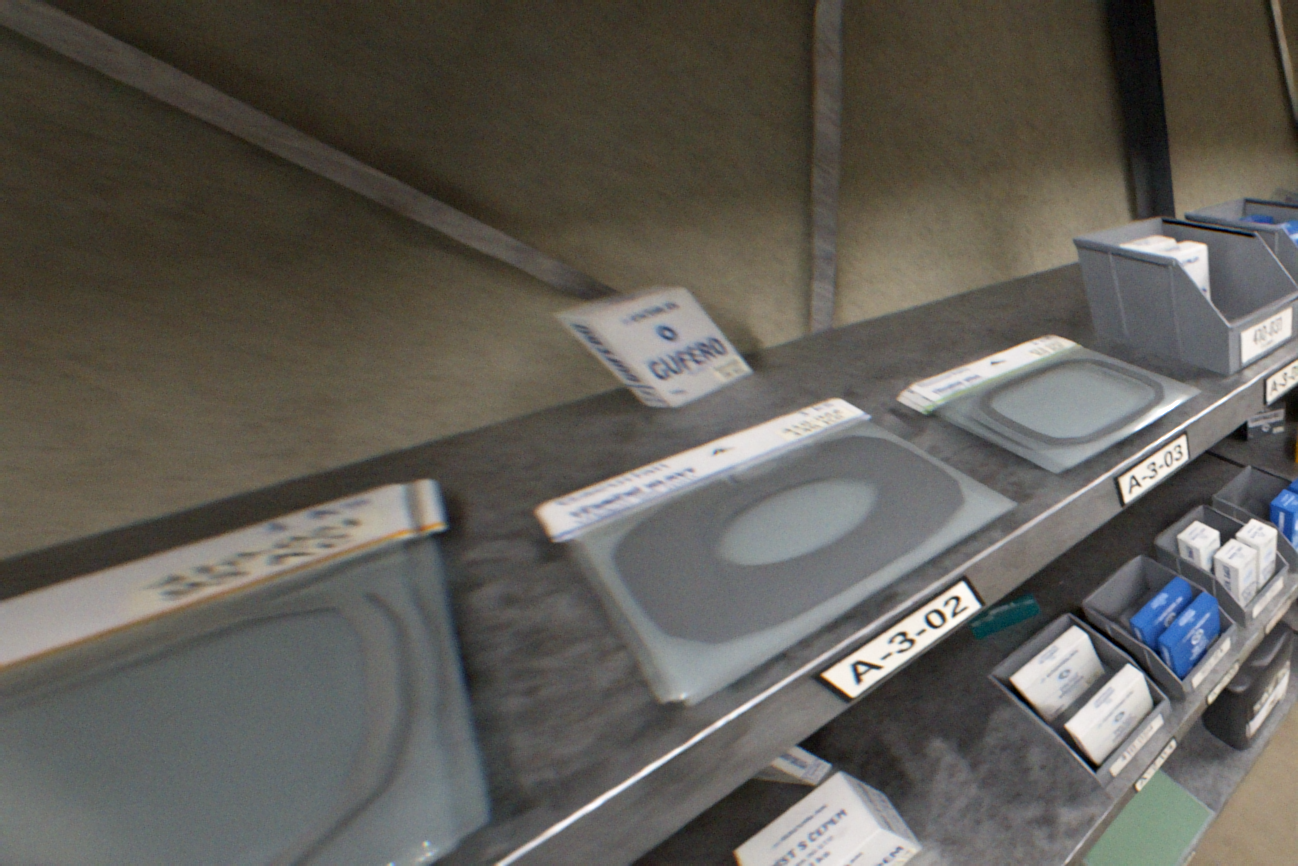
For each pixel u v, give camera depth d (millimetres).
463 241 284
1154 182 646
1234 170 780
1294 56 785
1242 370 376
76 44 200
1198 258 402
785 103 370
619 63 308
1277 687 917
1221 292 447
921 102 434
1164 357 394
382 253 273
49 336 221
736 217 374
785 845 391
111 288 227
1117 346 410
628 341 303
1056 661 497
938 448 295
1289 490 691
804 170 393
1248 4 673
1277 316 387
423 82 263
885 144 426
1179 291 349
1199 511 700
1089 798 482
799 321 428
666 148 335
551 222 311
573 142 306
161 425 246
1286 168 884
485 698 175
